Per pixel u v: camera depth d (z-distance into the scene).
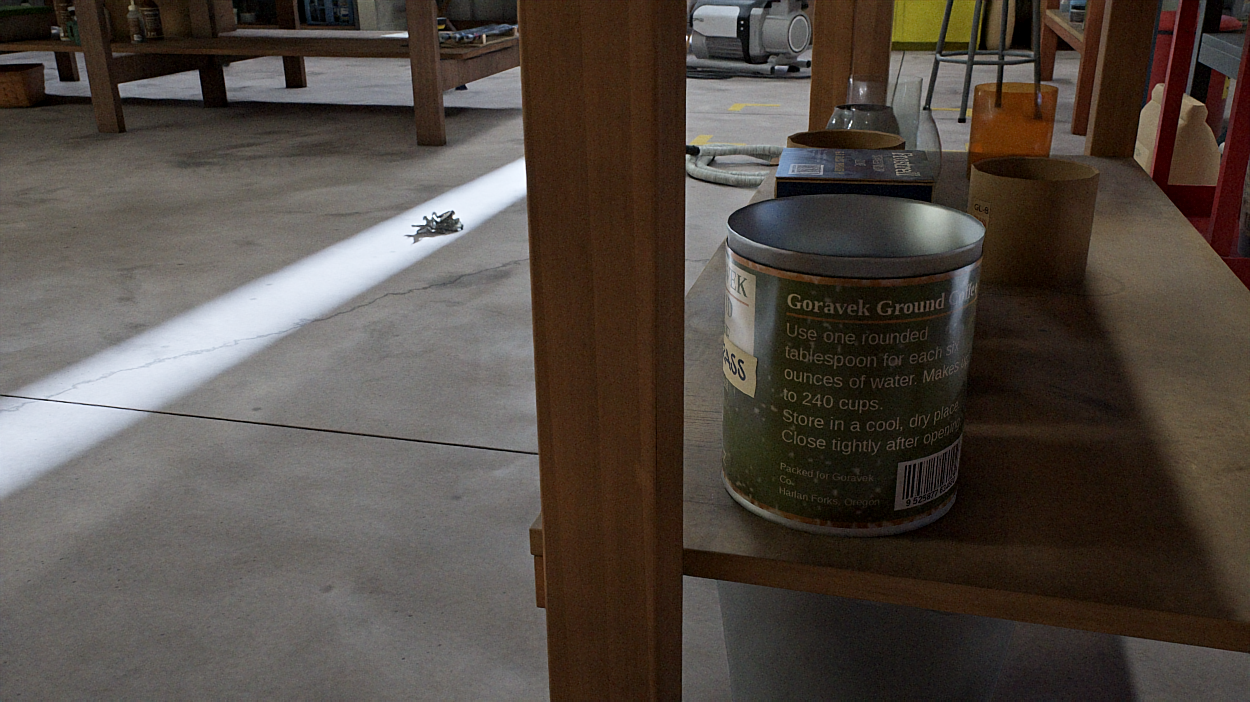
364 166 3.201
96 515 1.282
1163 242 1.222
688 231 2.456
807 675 0.771
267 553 1.196
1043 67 4.709
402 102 4.420
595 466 0.545
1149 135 2.031
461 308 1.971
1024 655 1.011
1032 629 1.048
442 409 1.552
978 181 1.087
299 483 1.348
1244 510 0.664
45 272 2.221
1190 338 0.939
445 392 1.610
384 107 4.298
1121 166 1.608
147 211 2.707
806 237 0.726
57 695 0.978
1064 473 0.711
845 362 0.601
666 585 0.581
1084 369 0.877
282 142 3.593
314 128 3.848
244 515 1.276
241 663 1.016
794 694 0.787
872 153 1.009
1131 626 0.575
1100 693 0.960
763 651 0.793
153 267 2.245
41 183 3.033
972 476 0.709
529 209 0.505
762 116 3.960
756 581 0.626
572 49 0.473
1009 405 0.813
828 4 1.717
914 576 0.600
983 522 0.654
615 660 0.585
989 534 0.641
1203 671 0.987
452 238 2.428
